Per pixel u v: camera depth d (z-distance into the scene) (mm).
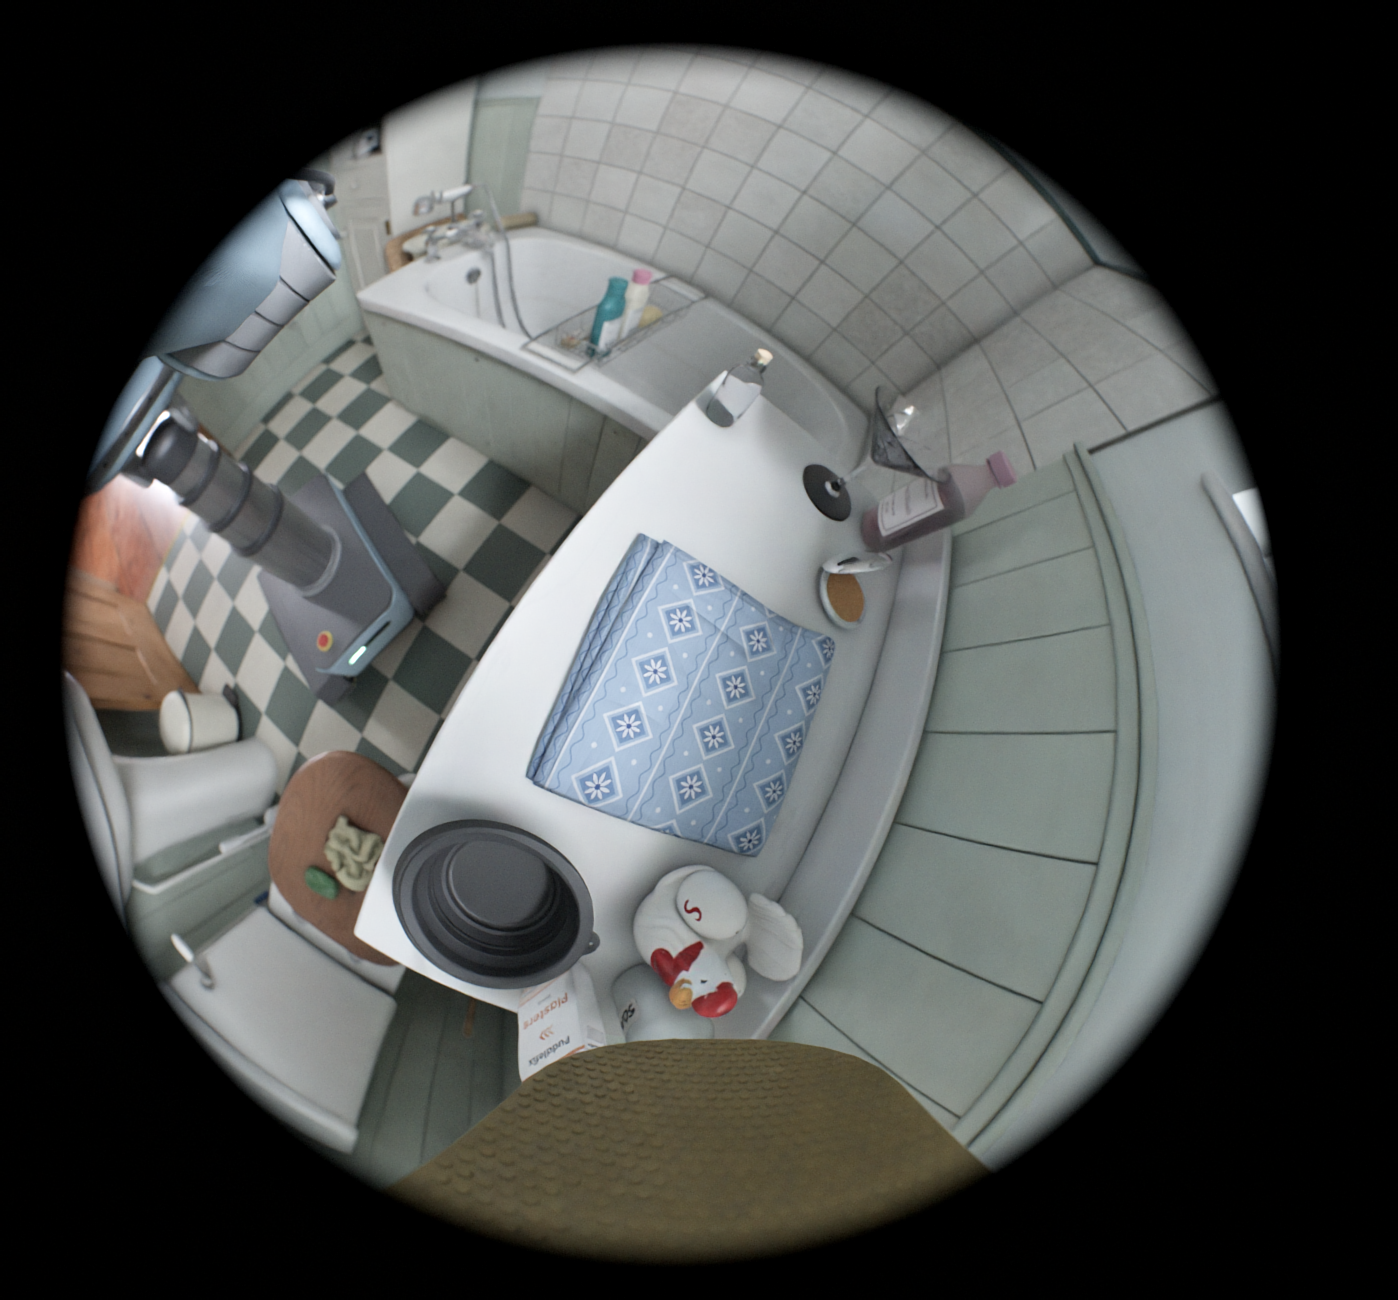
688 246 586
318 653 580
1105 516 146
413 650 872
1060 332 190
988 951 120
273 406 641
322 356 713
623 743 254
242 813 466
